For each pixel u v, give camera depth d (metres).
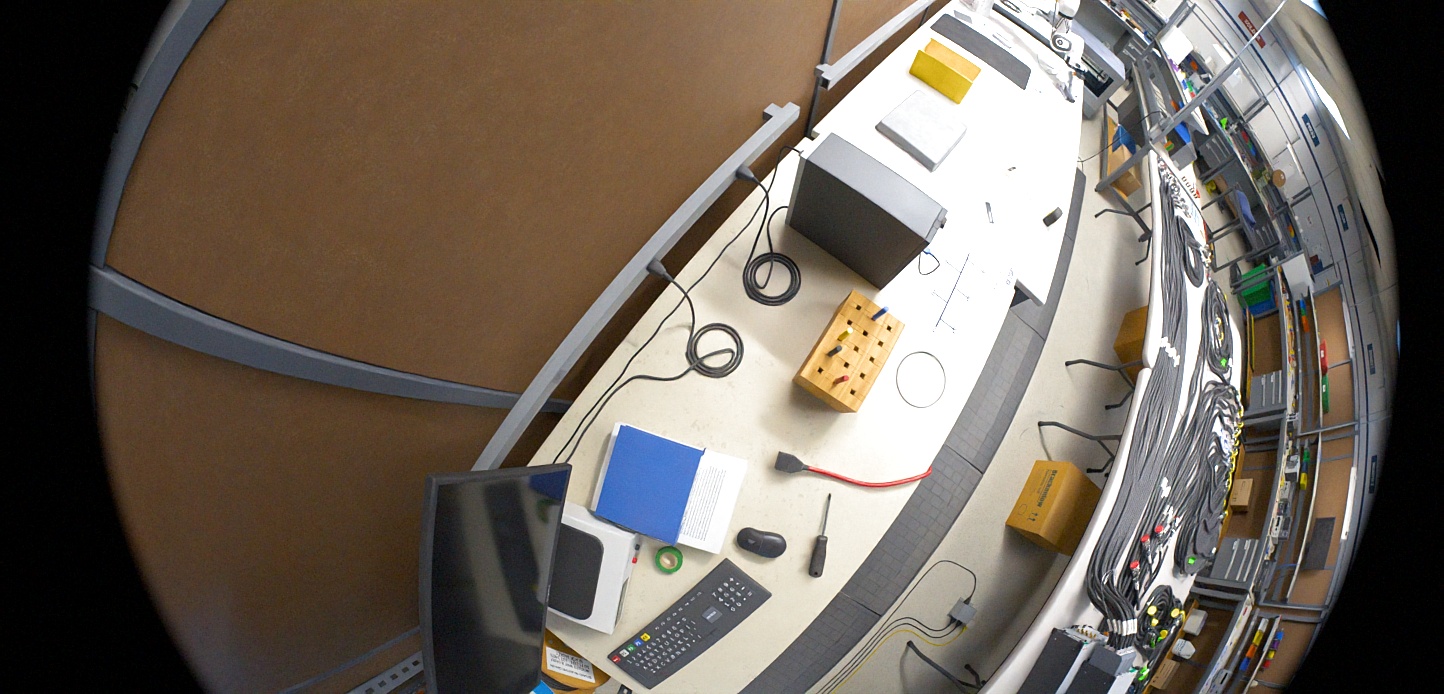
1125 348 1.663
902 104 1.043
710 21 0.481
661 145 0.629
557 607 0.593
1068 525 1.238
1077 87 1.253
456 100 0.261
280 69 0.078
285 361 0.189
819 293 0.904
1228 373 0.971
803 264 0.923
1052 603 0.770
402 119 0.220
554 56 0.324
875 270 0.844
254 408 0.155
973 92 1.137
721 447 0.809
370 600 0.439
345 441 0.314
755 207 0.962
